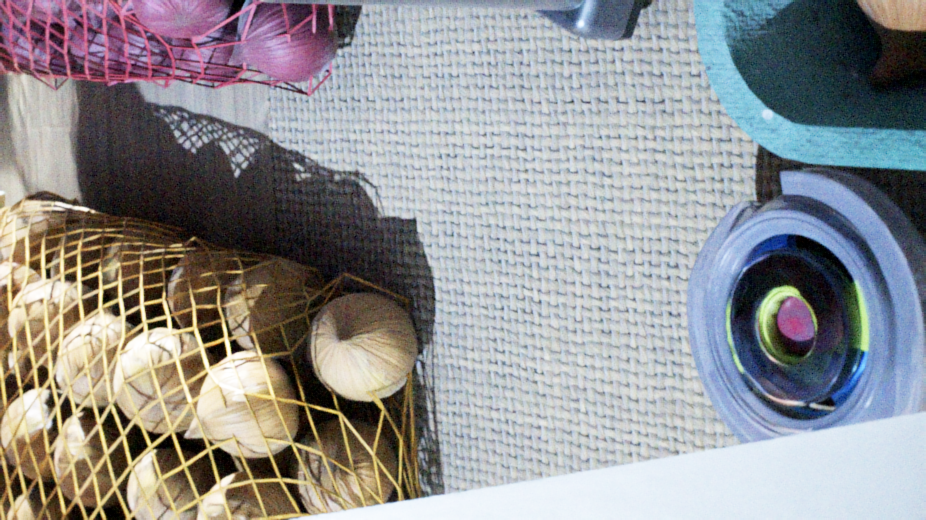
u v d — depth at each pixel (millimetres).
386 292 425
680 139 366
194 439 459
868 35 277
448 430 423
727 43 269
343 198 442
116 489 433
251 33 421
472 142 409
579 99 385
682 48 363
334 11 438
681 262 369
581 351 391
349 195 440
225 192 476
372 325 414
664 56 367
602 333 386
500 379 409
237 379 411
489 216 407
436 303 422
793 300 323
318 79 444
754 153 353
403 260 429
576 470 395
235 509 416
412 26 419
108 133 513
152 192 500
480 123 406
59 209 497
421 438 430
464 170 411
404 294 430
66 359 451
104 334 444
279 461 434
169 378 430
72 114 525
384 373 414
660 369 376
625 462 385
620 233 380
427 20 415
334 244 446
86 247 486
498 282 407
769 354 324
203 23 418
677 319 371
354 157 438
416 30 418
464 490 421
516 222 401
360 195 437
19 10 472
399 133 425
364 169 435
